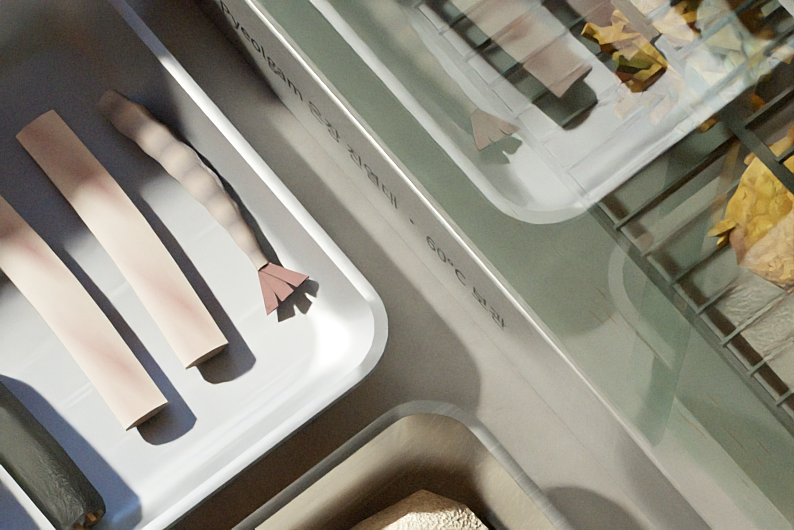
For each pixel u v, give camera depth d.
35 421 0.745
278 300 0.774
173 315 0.763
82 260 0.778
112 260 0.778
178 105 0.783
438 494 0.750
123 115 0.781
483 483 0.736
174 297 0.765
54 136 0.784
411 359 0.769
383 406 0.764
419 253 0.774
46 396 0.763
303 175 0.790
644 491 0.729
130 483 0.753
